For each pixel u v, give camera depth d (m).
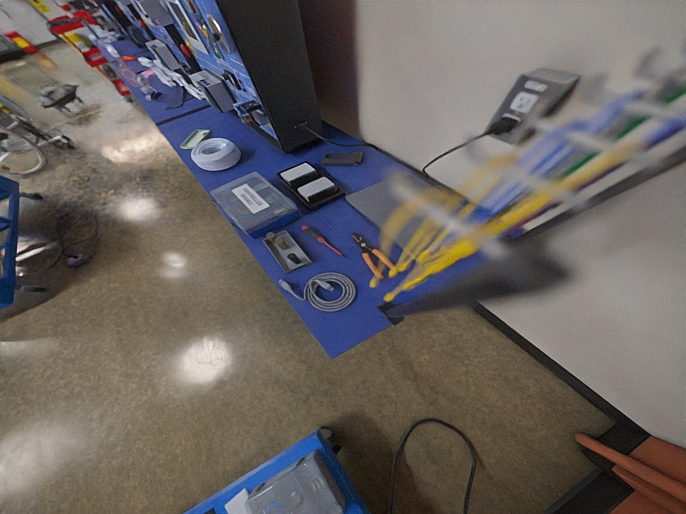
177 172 2.020
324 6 0.551
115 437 1.010
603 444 0.753
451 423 0.890
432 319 1.100
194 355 1.155
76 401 1.111
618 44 0.270
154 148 2.291
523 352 0.982
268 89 0.547
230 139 0.873
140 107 2.870
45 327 1.354
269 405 0.999
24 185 2.236
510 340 1.012
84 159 2.355
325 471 0.712
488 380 0.946
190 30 0.657
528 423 0.861
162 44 1.068
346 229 0.577
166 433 0.993
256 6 0.416
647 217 0.361
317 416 0.956
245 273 1.374
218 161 0.736
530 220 0.319
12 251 1.531
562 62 0.315
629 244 0.407
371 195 0.601
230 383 1.065
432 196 0.110
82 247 1.672
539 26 0.308
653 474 0.609
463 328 1.062
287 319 1.192
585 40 0.287
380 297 0.473
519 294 0.083
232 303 1.280
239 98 0.770
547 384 0.915
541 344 0.867
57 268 1.593
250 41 0.454
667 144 0.294
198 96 1.085
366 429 0.913
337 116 0.847
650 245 0.384
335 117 0.863
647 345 0.521
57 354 1.253
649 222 0.364
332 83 0.734
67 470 0.968
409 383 0.976
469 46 0.384
